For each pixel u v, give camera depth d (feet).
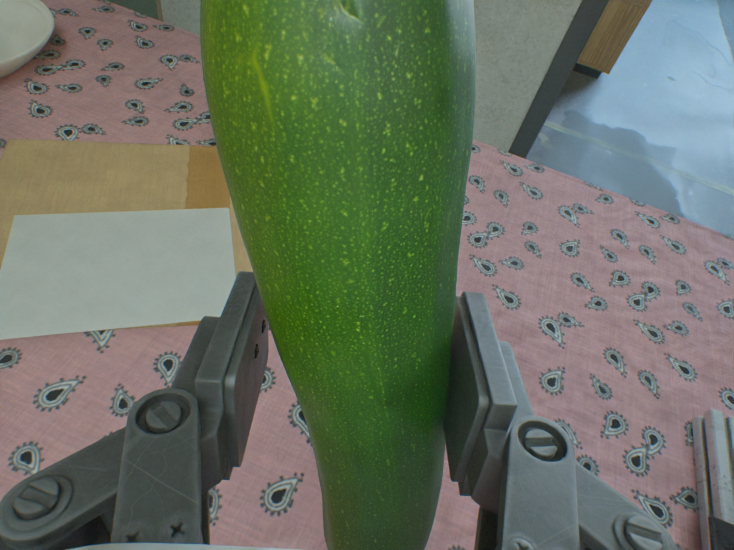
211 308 1.580
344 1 0.226
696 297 2.037
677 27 11.772
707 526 1.414
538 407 1.590
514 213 2.154
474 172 2.280
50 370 1.382
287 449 1.367
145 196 1.817
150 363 1.446
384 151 0.259
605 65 9.137
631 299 1.962
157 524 0.244
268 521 1.250
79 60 2.254
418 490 0.431
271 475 1.318
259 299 0.389
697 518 1.460
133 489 0.257
